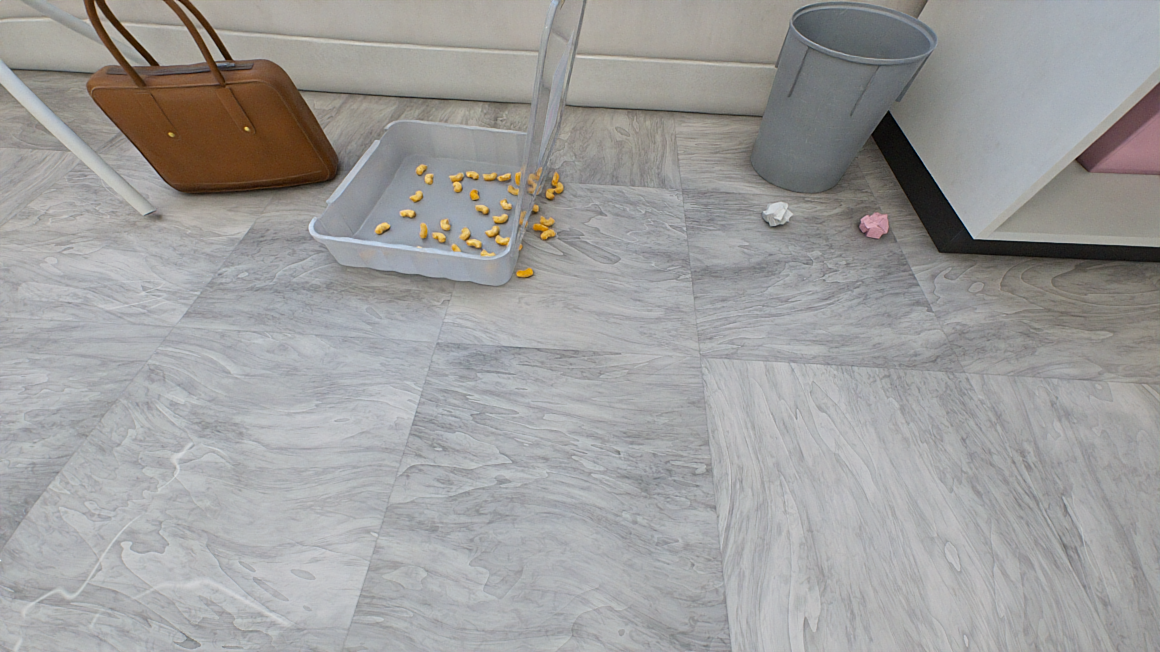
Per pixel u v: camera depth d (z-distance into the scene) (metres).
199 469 0.551
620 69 1.007
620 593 0.487
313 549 0.503
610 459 0.575
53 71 1.091
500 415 0.606
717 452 0.585
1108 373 0.677
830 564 0.511
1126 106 0.546
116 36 1.014
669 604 0.482
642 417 0.611
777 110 0.832
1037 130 0.639
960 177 0.762
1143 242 0.720
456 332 0.683
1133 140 0.757
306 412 0.599
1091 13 0.583
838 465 0.579
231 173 0.809
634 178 0.925
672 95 1.051
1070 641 0.479
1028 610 0.493
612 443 0.588
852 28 0.837
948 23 0.818
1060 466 0.590
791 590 0.494
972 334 0.713
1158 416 0.638
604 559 0.506
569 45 0.613
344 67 1.035
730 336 0.695
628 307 0.723
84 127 0.962
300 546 0.504
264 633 0.458
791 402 0.631
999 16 0.716
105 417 0.587
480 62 1.009
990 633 0.479
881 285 0.769
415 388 0.625
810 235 0.839
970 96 0.756
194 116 0.729
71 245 0.763
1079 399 0.650
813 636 0.470
